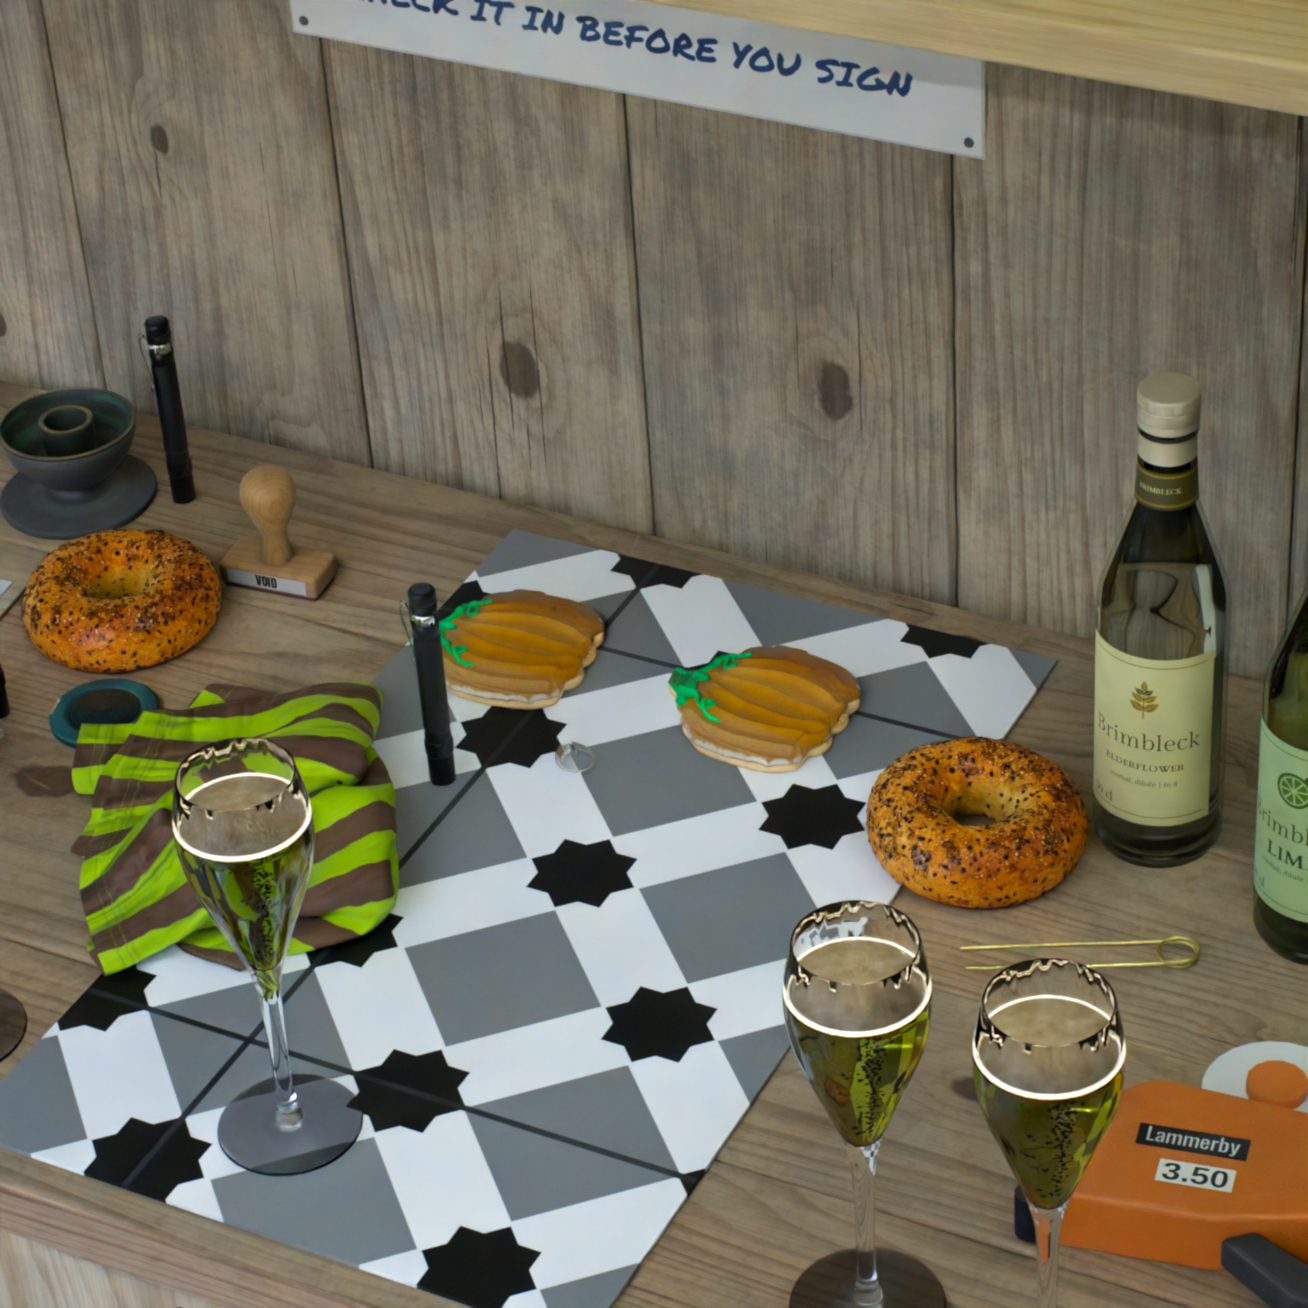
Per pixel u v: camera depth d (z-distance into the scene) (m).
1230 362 1.904
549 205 2.055
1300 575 1.957
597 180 2.030
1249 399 1.911
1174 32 1.591
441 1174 1.708
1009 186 1.907
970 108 1.889
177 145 2.160
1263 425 1.916
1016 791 1.866
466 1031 1.788
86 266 2.255
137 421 2.267
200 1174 1.718
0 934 1.876
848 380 2.026
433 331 2.148
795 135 1.952
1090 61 1.607
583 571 2.102
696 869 1.878
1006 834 1.833
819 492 2.080
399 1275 1.657
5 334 2.317
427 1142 1.726
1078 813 1.856
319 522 2.164
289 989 1.821
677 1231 1.674
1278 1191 1.625
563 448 2.151
